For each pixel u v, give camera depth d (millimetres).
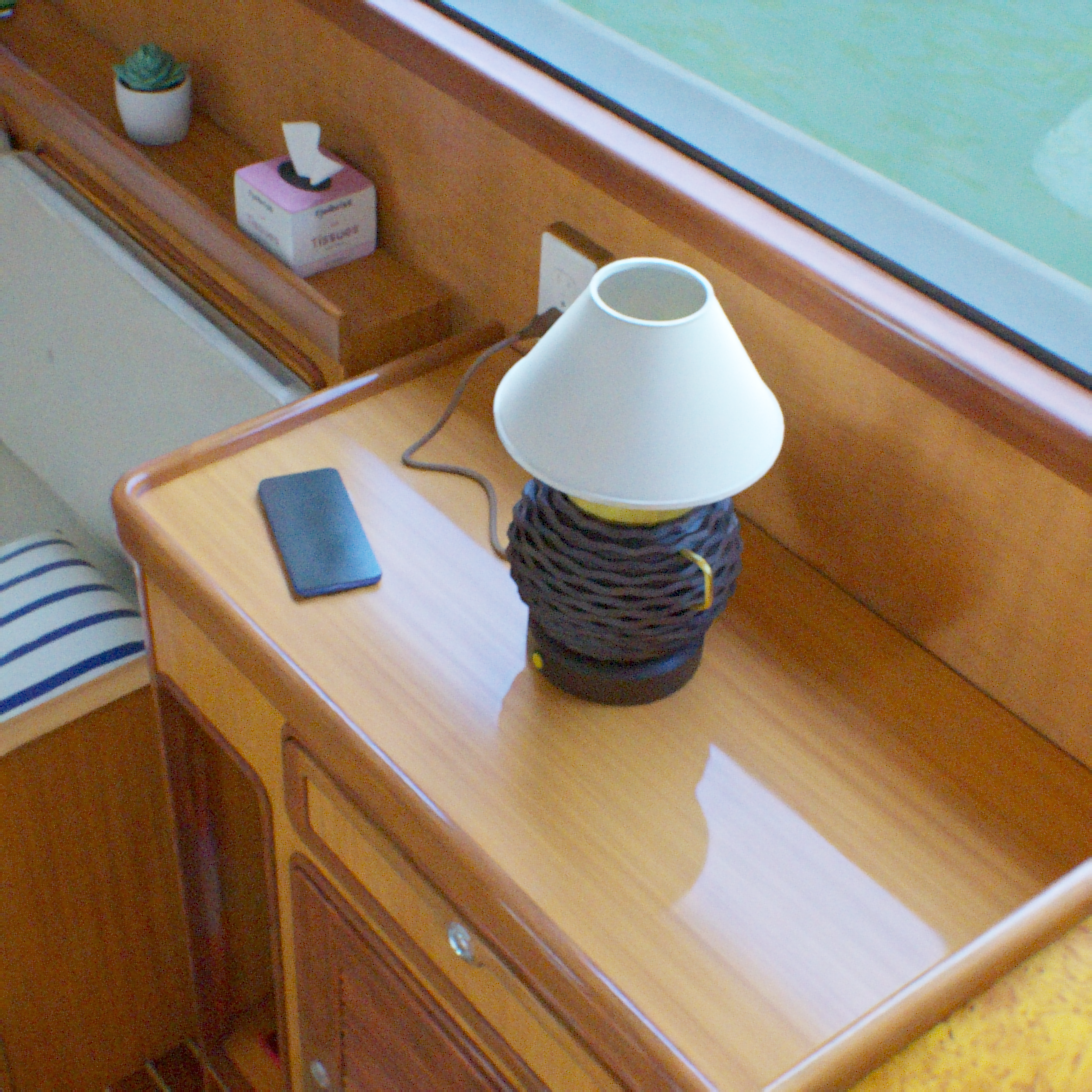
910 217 1364
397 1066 1492
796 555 1487
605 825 1247
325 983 1534
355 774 1278
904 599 1402
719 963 1161
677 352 1152
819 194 1385
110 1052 2011
